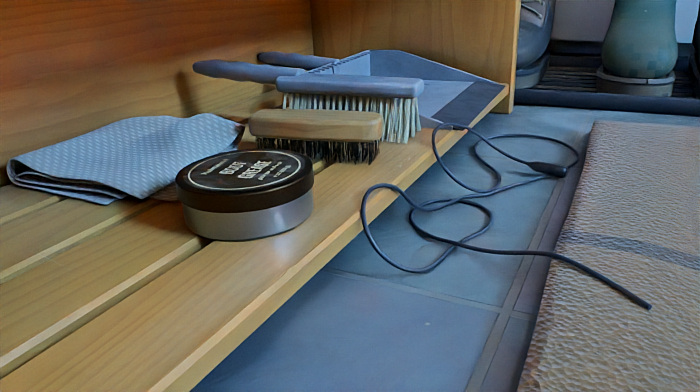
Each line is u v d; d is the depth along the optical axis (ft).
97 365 0.836
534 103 2.821
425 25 2.724
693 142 1.980
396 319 1.174
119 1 1.899
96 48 1.846
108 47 1.887
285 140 1.694
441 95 2.388
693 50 3.612
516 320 1.150
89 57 1.827
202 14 2.265
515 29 2.535
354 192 1.437
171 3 2.108
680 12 3.403
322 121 1.608
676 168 1.776
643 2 2.873
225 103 2.475
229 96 2.492
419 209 1.583
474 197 1.764
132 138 1.766
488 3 2.545
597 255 1.253
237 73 2.024
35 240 1.256
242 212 1.166
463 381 0.989
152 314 0.957
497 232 1.528
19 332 0.924
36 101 1.685
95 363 0.840
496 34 2.579
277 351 1.093
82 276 1.092
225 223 1.184
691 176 1.722
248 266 1.099
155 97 2.107
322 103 1.924
